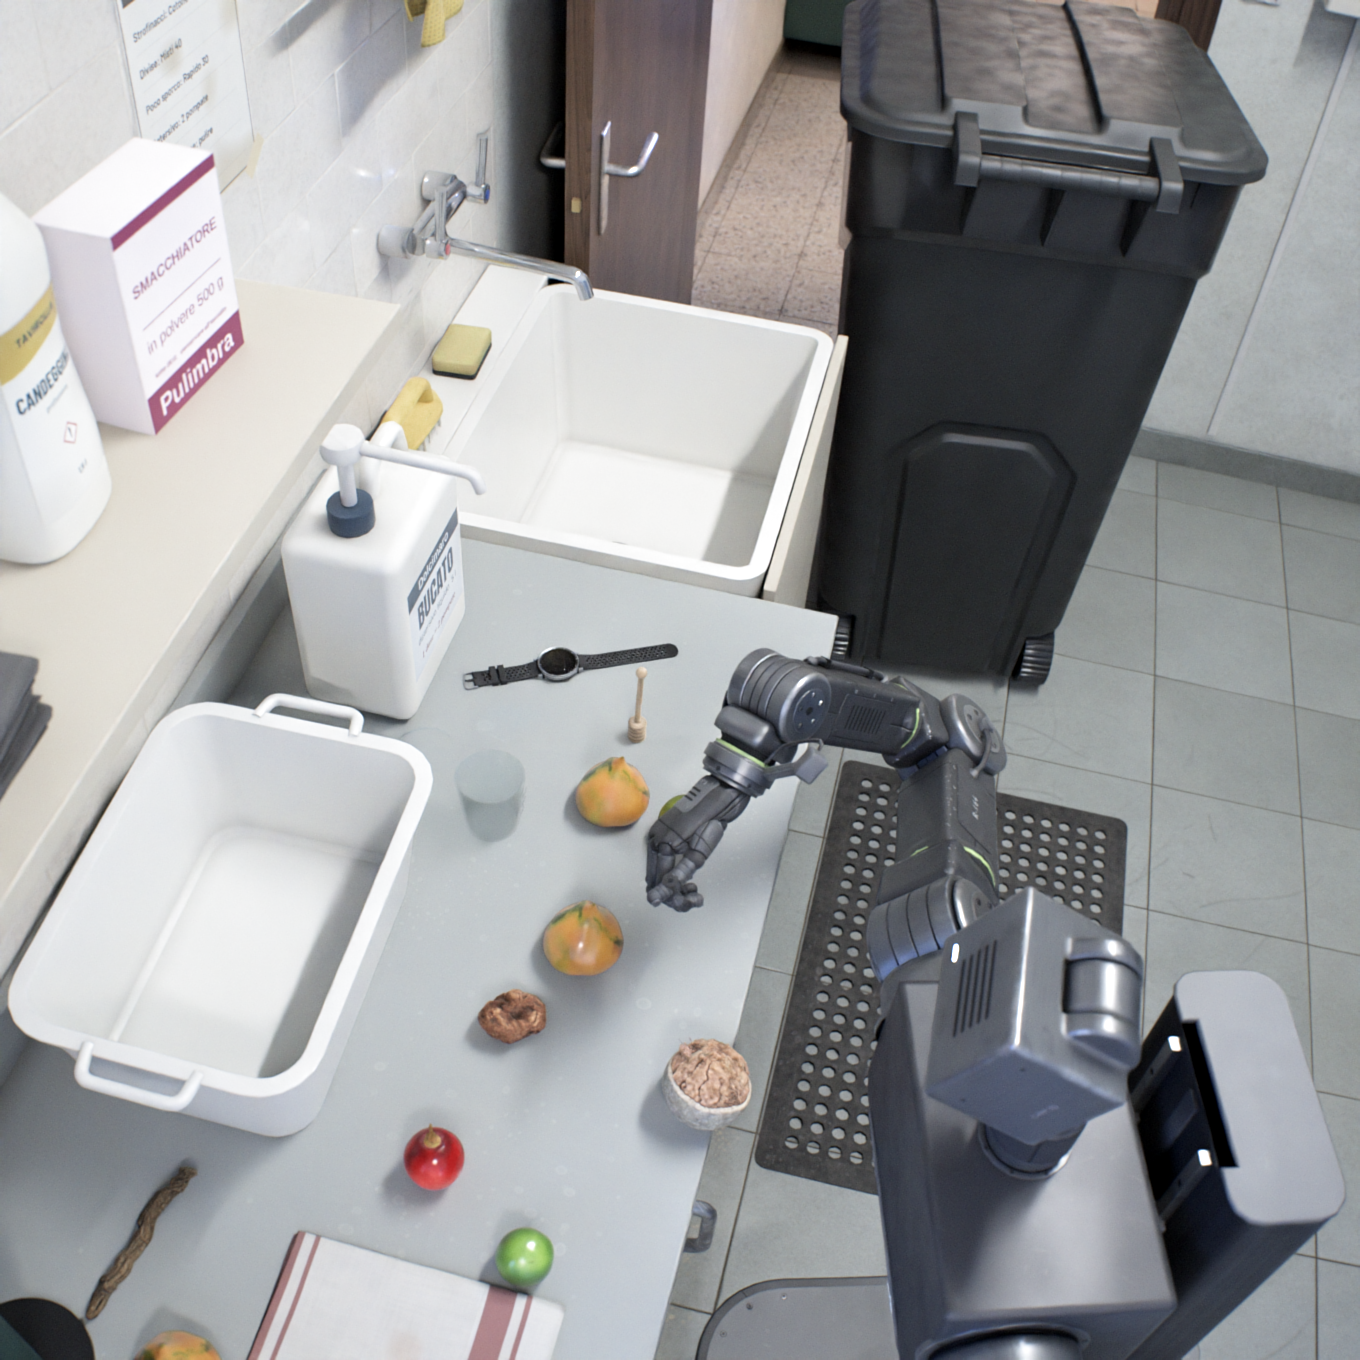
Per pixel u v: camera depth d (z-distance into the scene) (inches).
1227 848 104.83
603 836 59.57
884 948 46.79
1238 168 80.69
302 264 62.82
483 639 66.83
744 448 91.45
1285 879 103.08
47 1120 49.60
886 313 91.74
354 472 59.69
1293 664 118.30
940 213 85.75
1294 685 116.64
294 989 53.76
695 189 134.99
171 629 36.15
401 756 53.90
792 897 100.32
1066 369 92.97
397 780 54.82
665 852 48.09
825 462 89.49
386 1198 48.55
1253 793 108.53
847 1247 83.38
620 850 59.13
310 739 54.52
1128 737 111.86
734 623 68.31
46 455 35.57
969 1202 38.65
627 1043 53.16
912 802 53.86
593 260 90.05
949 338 92.45
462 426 77.51
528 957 55.47
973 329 91.75
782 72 190.51
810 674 48.50
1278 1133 37.73
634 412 91.65
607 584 69.70
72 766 33.01
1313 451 131.16
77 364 40.29
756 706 48.83
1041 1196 38.83
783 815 60.74
